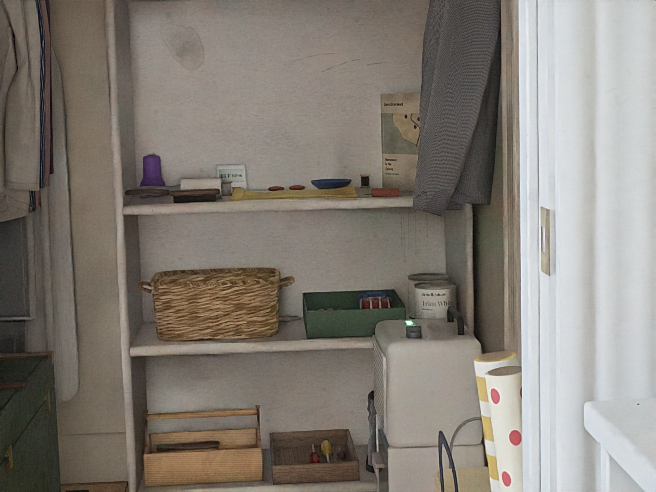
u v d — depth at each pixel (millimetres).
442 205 2661
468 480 2473
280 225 3409
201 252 3406
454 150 2654
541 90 1132
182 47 3335
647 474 900
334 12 3345
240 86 3356
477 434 2833
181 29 3329
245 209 3055
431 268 3445
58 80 3303
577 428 1126
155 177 3260
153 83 3343
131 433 3109
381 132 3257
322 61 3359
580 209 1101
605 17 1083
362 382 3475
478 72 2655
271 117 3371
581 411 1124
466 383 2814
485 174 2755
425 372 2806
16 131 2901
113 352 3460
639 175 1103
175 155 3370
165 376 3444
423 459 2831
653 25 1087
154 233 3393
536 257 1163
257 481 3195
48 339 3301
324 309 3412
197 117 3360
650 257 1112
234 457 3185
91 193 3402
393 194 3083
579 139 1093
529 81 1143
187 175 3378
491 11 2658
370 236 3425
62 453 3470
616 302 1116
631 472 940
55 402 3219
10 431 2658
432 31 2705
